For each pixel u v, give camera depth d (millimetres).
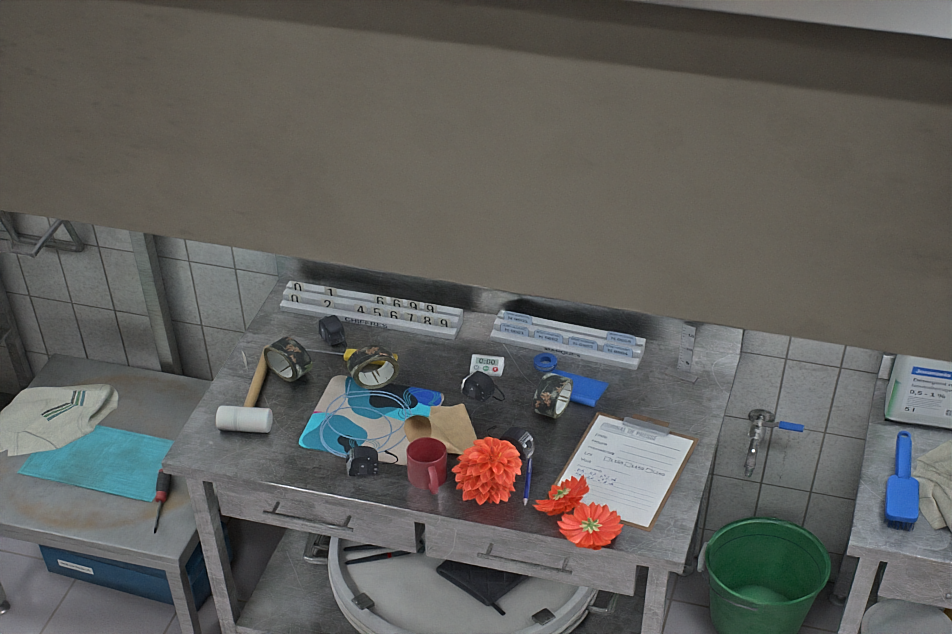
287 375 3573
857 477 3861
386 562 3924
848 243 1476
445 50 1437
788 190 1450
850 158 1405
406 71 1466
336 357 3638
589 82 1420
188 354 4209
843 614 3413
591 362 3615
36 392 4090
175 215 1694
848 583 4057
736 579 4157
